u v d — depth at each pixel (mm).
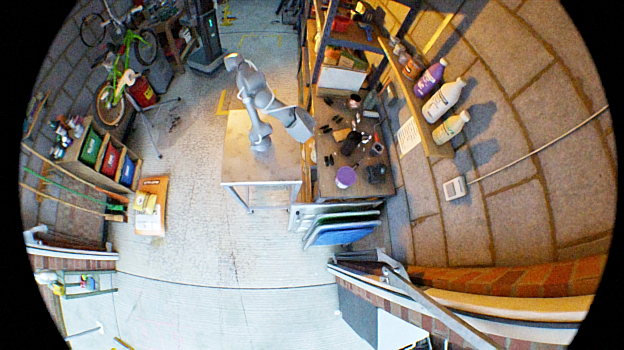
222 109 2002
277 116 655
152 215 1361
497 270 371
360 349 1416
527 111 302
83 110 815
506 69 337
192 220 1550
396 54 777
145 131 1705
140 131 1688
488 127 456
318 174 990
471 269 485
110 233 1238
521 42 248
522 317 158
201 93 2024
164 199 1483
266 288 1496
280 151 969
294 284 1558
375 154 1051
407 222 926
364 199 1464
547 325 95
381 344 804
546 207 259
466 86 518
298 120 673
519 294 215
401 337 833
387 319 858
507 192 396
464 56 490
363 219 1110
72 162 635
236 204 1696
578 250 138
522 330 144
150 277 1248
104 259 966
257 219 1692
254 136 832
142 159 1598
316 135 1055
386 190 1026
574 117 155
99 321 795
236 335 1274
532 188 308
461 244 569
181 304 1251
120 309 990
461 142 583
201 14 1293
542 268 221
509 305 207
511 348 171
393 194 1030
